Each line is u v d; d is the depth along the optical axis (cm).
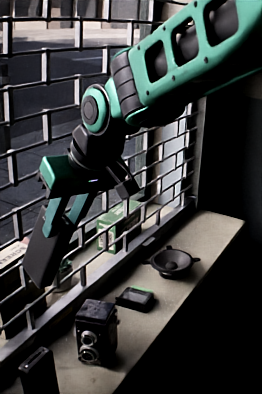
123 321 106.8
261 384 164.1
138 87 46.6
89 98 53.9
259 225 197.4
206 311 199.8
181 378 136.8
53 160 59.0
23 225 245.0
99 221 130.8
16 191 283.9
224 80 44.9
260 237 199.5
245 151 186.7
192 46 39.2
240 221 169.3
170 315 111.7
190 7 36.8
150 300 113.5
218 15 35.9
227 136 186.8
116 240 120.9
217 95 181.7
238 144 186.5
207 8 35.6
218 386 160.0
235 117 182.6
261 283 208.2
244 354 177.8
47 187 58.8
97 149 58.2
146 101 46.5
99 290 115.5
